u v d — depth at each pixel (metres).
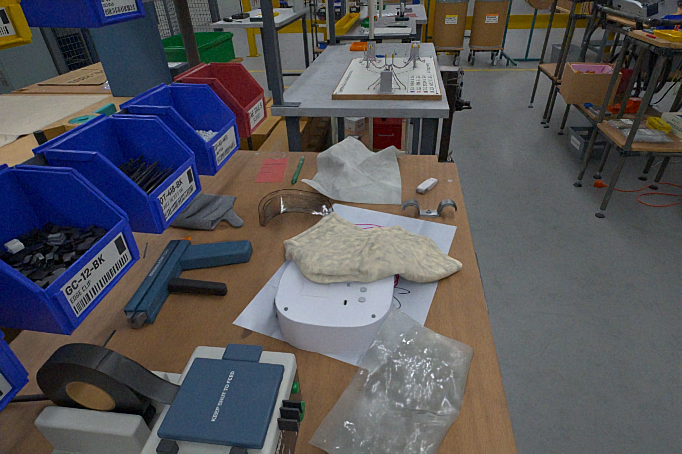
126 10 0.459
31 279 0.402
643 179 2.557
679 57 3.141
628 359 1.455
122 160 0.636
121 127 0.605
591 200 2.383
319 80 1.627
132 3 0.468
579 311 1.657
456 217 0.722
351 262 0.498
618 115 2.376
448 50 5.304
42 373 0.318
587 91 2.581
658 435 1.225
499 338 1.556
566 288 1.772
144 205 0.523
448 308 0.537
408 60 1.713
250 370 0.336
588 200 2.384
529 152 2.985
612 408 1.303
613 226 2.152
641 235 2.076
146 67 1.449
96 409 0.340
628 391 1.350
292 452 0.371
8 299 0.381
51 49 3.267
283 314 0.471
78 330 0.529
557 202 2.379
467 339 0.492
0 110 1.437
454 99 2.460
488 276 1.857
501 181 2.624
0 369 0.331
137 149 0.623
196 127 0.785
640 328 1.571
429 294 0.560
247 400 0.313
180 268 0.614
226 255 0.618
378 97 1.366
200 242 0.687
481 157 2.944
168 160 0.626
